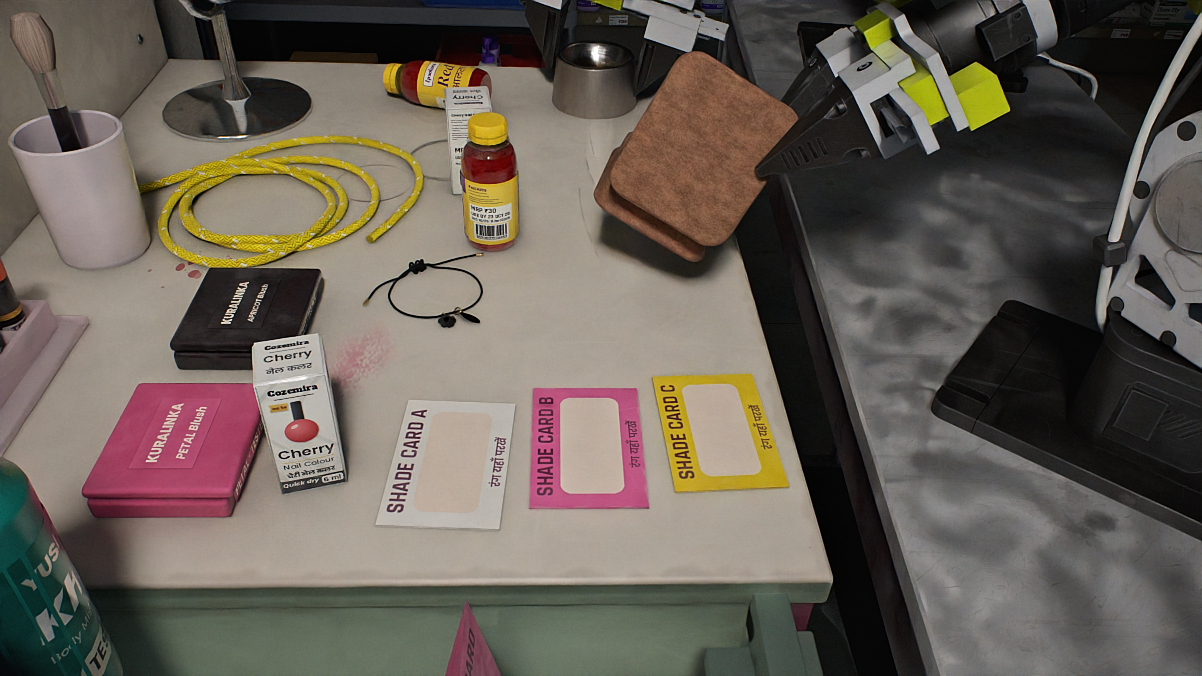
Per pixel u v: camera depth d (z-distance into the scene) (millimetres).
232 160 697
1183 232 416
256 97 787
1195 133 410
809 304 641
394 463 476
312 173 702
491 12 2145
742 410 518
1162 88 418
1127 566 432
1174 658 394
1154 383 446
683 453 490
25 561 305
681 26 760
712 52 3308
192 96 793
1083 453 477
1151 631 405
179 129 751
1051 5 465
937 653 392
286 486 454
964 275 622
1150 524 453
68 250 590
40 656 325
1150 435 458
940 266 629
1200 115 406
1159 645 399
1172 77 415
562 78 804
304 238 621
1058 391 515
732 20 1035
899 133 426
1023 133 802
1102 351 463
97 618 356
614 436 498
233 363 524
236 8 2116
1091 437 480
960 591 417
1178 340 435
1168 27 3306
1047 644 397
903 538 440
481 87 669
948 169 743
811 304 635
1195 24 405
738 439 500
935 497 462
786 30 979
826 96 488
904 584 431
